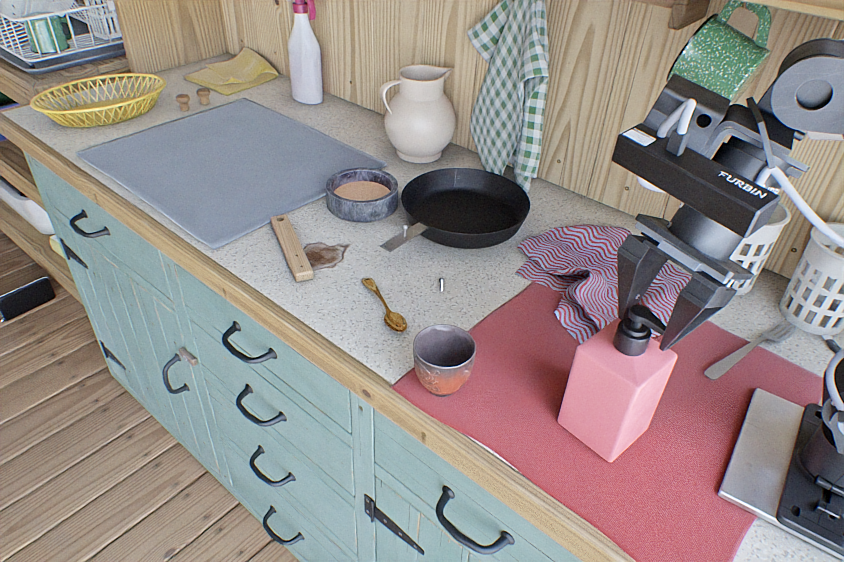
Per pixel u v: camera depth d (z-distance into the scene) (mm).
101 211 1247
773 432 722
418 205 1106
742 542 623
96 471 1699
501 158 1108
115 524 1579
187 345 1273
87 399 1895
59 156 1208
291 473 1205
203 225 1021
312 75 1406
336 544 1228
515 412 744
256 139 1286
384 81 1364
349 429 943
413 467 862
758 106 545
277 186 1132
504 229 983
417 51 1264
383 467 925
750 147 524
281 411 1095
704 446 715
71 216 1401
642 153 481
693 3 823
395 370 792
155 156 1210
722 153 542
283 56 1557
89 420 1833
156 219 1046
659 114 539
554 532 655
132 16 1471
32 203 2227
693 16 844
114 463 1721
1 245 2499
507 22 1005
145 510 1613
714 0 869
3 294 2117
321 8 1391
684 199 469
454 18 1169
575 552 646
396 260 979
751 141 528
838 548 603
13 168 1968
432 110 1163
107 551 1523
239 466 1421
